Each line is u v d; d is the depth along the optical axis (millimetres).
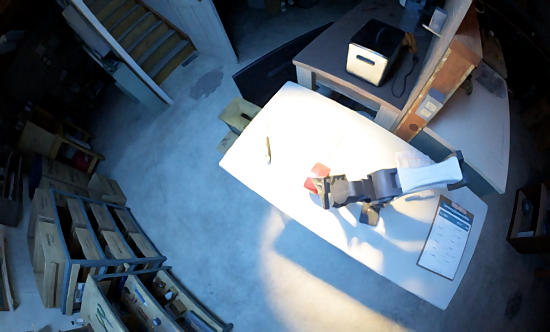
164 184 1647
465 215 647
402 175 425
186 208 1560
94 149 1972
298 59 818
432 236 647
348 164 763
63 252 526
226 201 1542
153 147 1785
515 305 905
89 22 581
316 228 710
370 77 698
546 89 1059
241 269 1386
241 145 830
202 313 1168
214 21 1380
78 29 536
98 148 1958
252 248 1424
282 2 2102
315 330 1207
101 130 2056
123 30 1535
